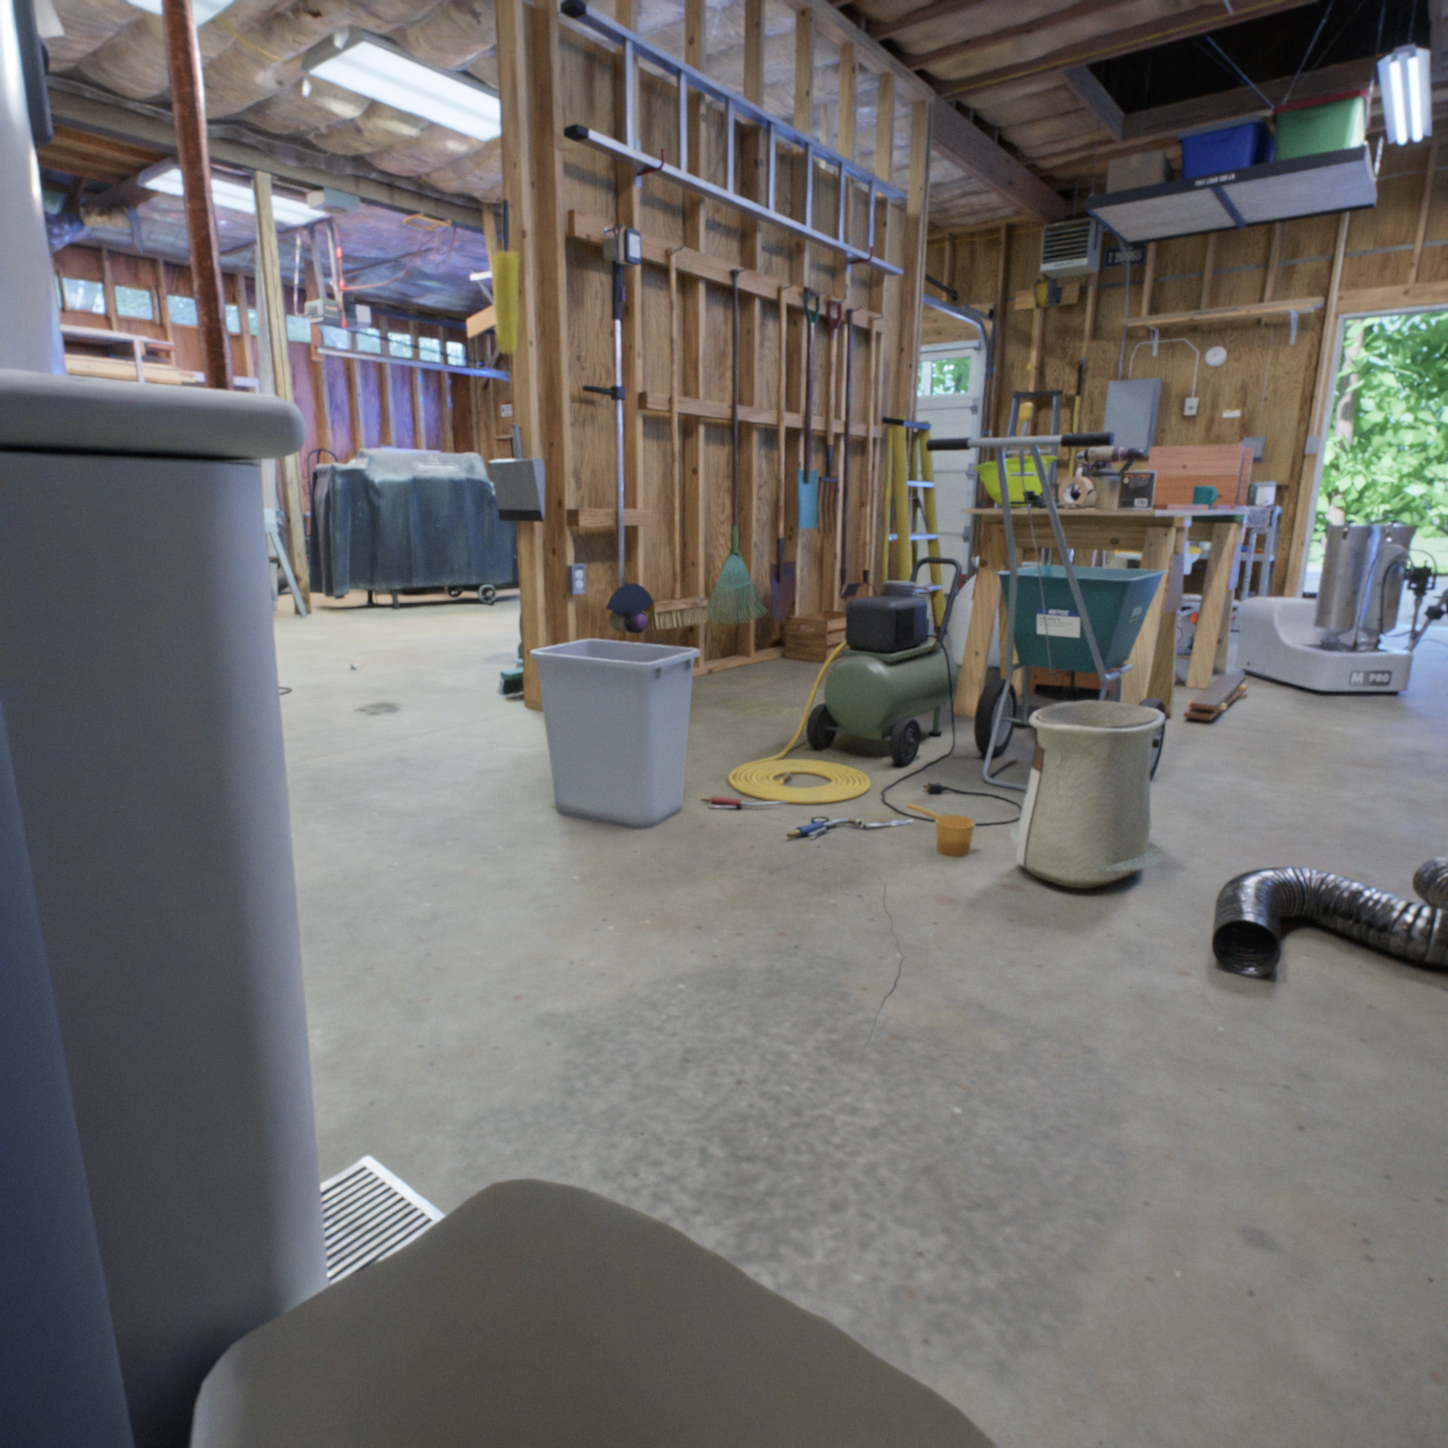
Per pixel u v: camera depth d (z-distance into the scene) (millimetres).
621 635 3921
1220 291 6590
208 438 320
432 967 1569
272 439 337
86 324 8313
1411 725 3381
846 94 4566
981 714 2803
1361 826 2301
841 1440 396
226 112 5321
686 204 3825
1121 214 5254
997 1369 845
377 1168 1090
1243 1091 1252
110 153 6874
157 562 317
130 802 322
